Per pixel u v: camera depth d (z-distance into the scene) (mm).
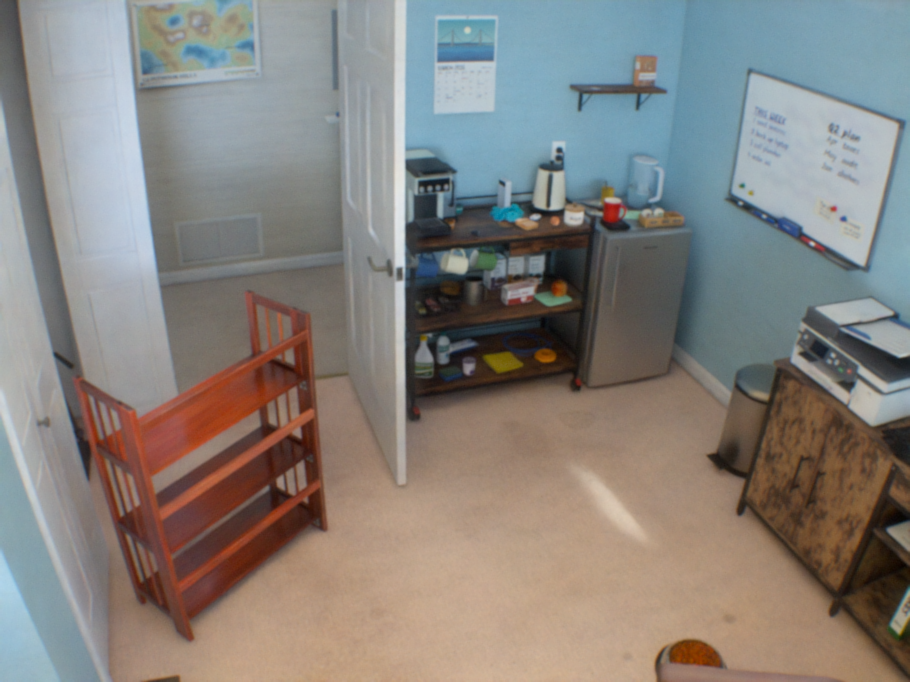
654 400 3790
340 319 4435
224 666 2336
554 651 2450
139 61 4064
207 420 2341
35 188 2951
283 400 3695
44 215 3017
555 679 2350
